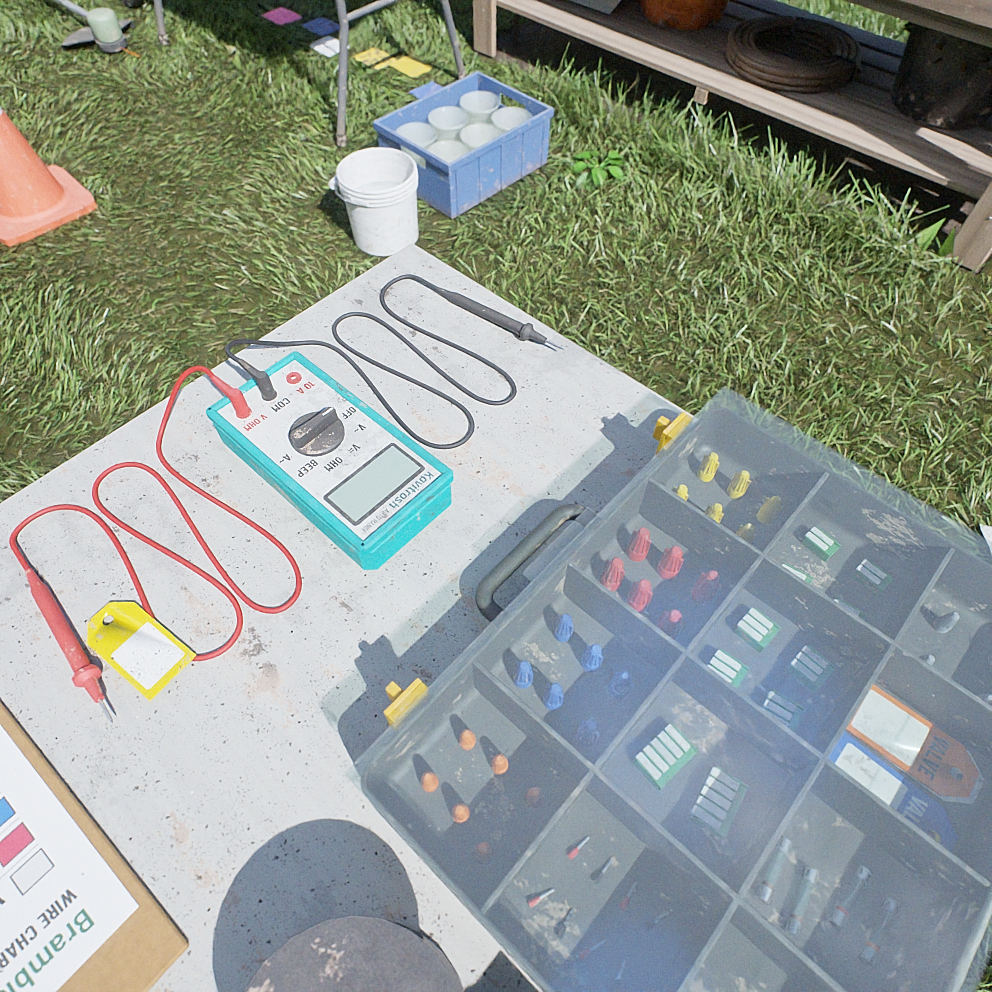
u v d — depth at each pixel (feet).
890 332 5.369
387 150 5.649
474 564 1.470
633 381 1.769
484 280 5.679
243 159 6.580
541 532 1.422
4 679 1.323
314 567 1.463
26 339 5.257
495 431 1.674
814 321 5.433
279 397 1.579
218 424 1.529
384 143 6.162
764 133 7.014
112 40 7.703
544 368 1.793
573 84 6.815
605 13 7.231
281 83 7.190
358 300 1.934
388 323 1.883
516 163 6.316
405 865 1.151
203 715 1.288
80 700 1.302
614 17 7.180
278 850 1.163
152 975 1.054
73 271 5.705
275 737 1.266
